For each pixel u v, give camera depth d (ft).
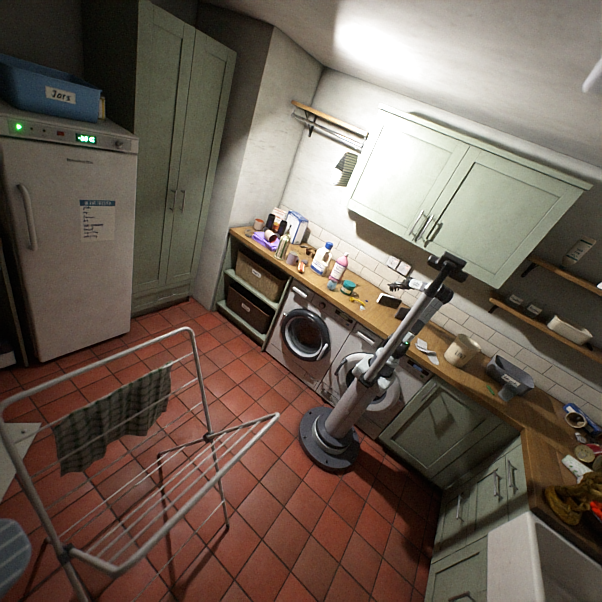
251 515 5.146
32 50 4.757
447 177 5.573
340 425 6.290
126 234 5.688
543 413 5.855
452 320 7.242
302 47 6.190
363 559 5.226
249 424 3.462
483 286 6.683
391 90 6.463
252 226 8.328
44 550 3.947
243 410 6.775
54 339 5.745
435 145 5.524
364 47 4.409
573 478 4.577
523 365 6.700
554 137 4.620
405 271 7.431
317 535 5.267
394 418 6.828
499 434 5.565
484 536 4.490
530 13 2.079
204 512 4.933
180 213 6.924
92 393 5.845
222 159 7.088
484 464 5.768
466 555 4.570
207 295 8.993
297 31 5.163
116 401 3.071
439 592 4.621
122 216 5.420
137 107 4.973
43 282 4.982
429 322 7.416
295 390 7.836
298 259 7.360
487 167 5.225
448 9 2.475
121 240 5.677
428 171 5.735
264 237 7.442
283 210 8.930
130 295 6.613
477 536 4.624
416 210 6.060
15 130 3.690
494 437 5.633
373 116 6.851
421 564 5.505
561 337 5.581
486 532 4.501
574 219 5.535
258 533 4.971
